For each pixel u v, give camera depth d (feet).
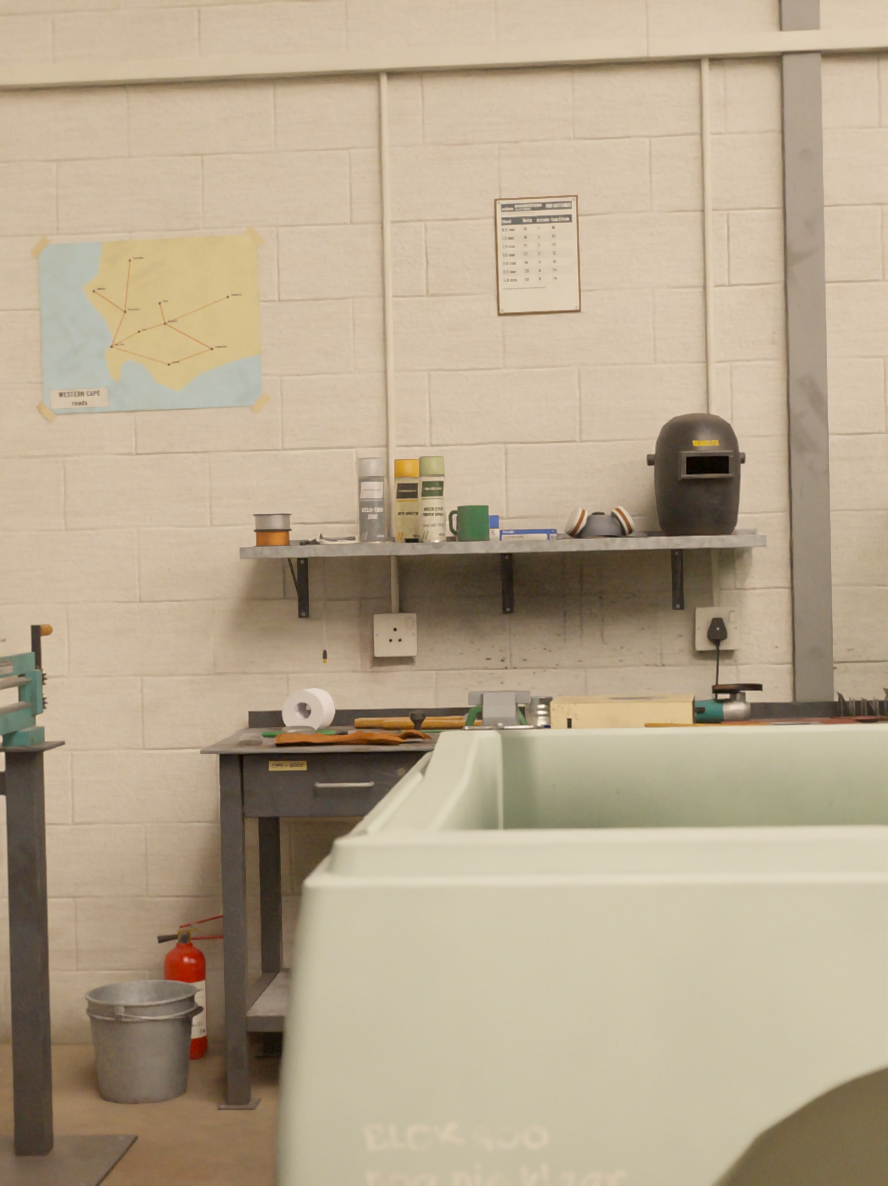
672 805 11.569
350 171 17.736
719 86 17.460
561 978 6.910
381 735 15.639
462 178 17.652
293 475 17.816
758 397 17.469
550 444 17.630
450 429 17.695
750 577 17.502
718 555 17.453
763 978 6.852
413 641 17.607
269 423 17.826
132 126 17.889
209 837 17.925
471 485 17.687
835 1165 7.221
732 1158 6.801
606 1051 6.874
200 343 17.845
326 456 17.789
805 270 17.304
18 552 18.033
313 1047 6.959
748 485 17.492
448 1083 6.910
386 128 17.629
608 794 11.598
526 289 17.604
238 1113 15.641
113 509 17.956
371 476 16.814
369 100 17.712
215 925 17.934
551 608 17.648
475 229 17.650
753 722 16.100
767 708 17.353
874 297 17.378
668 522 16.756
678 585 17.254
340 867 7.112
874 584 17.414
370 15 17.699
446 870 7.061
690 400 17.519
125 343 17.906
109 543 17.963
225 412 17.857
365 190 17.724
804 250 17.302
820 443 17.315
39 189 17.968
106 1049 16.017
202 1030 17.430
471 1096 6.900
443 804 9.373
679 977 6.876
